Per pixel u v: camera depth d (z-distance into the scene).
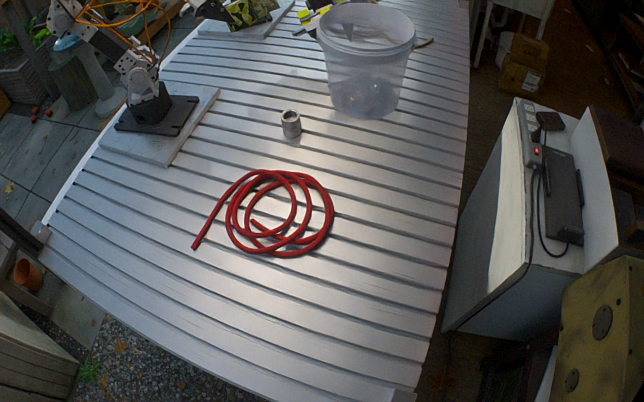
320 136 0.764
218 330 0.540
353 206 0.649
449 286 1.364
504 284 0.765
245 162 0.729
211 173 0.722
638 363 0.262
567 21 2.653
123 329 1.369
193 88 0.861
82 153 2.029
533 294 0.759
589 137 0.690
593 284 0.446
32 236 0.615
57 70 1.986
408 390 0.468
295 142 0.747
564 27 2.564
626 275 0.348
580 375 0.380
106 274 0.609
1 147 2.259
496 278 0.816
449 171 0.672
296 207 0.651
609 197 0.557
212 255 0.618
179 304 0.581
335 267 0.587
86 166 0.777
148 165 0.753
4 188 1.962
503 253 0.814
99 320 1.396
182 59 0.982
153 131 0.773
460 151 0.698
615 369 0.289
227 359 0.511
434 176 0.669
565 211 0.691
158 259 0.621
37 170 2.007
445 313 1.284
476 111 1.913
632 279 0.338
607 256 0.526
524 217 0.720
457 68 0.855
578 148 0.755
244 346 0.523
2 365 0.789
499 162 1.035
